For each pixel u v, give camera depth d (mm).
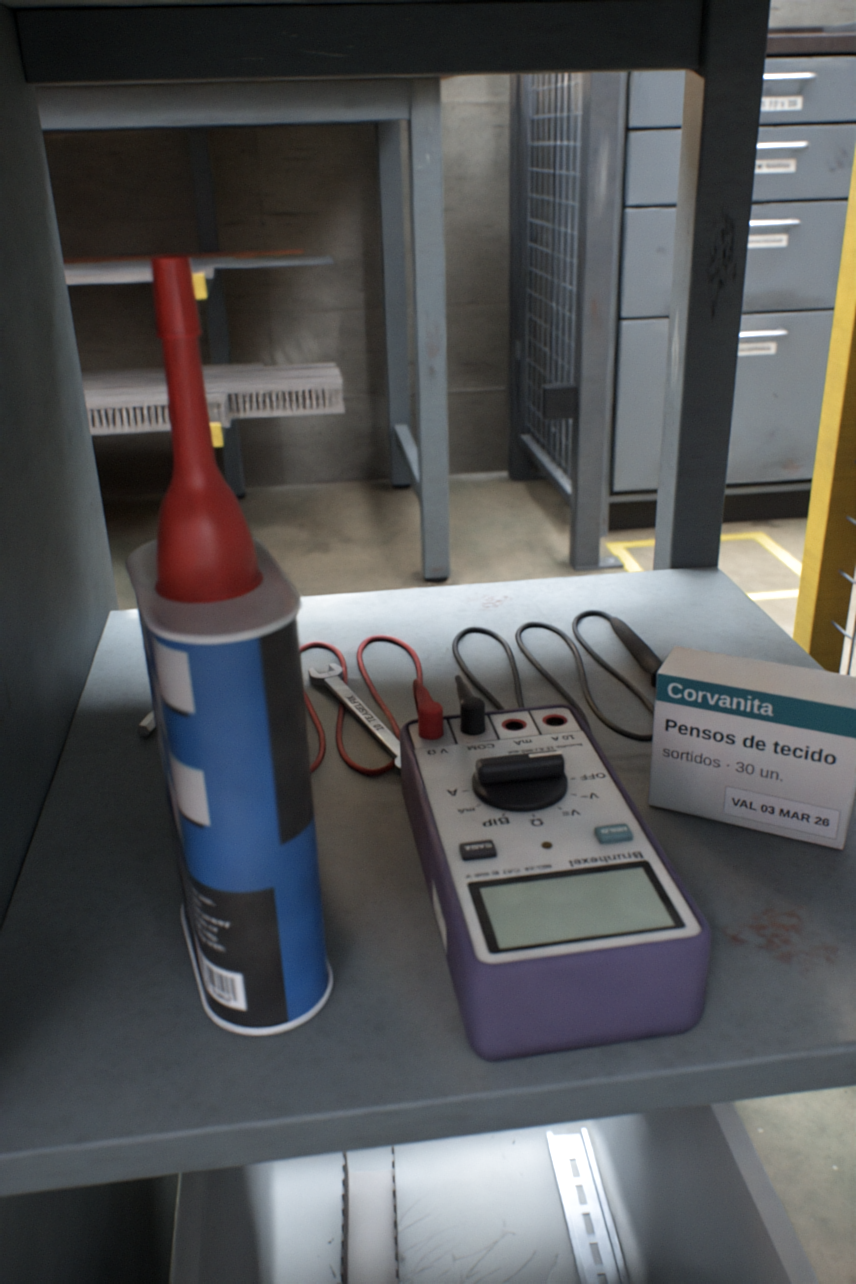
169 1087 384
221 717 347
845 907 462
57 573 627
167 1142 367
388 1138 380
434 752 498
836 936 446
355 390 2587
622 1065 388
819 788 490
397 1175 881
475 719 507
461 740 507
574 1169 882
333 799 549
